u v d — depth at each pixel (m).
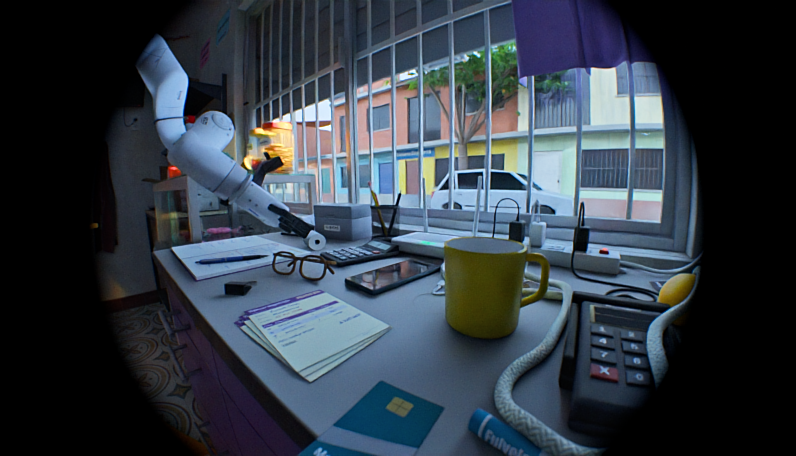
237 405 0.339
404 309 0.324
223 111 1.544
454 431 0.153
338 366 0.219
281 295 0.368
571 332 0.206
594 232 0.558
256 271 0.474
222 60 1.645
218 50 1.691
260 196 0.516
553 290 0.369
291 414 0.168
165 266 0.492
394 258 0.554
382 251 0.565
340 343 0.247
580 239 0.456
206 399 0.531
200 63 1.985
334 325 0.281
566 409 0.162
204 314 0.303
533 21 0.499
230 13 1.531
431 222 0.825
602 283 0.384
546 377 0.196
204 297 0.353
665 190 0.481
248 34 1.503
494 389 0.188
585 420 0.127
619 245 0.528
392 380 0.202
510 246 0.293
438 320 0.296
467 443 0.144
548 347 0.220
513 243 0.289
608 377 0.139
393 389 0.191
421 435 0.151
